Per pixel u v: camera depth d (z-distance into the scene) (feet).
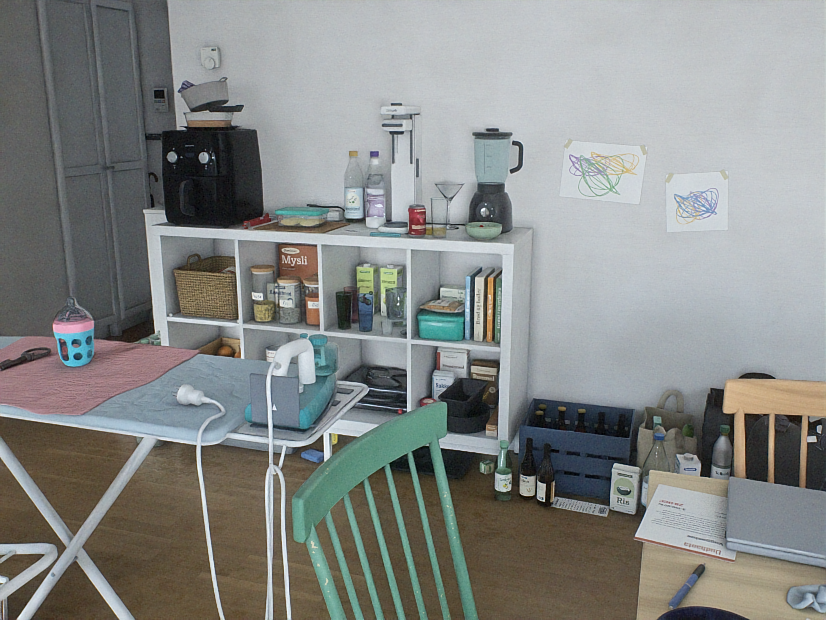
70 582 7.923
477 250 9.108
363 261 10.998
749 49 8.889
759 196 9.216
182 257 10.951
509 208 9.622
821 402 5.023
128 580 7.954
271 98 10.851
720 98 9.100
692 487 4.661
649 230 9.695
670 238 9.640
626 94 9.407
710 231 9.476
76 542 5.473
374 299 10.758
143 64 20.412
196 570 8.122
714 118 9.169
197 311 10.651
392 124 9.254
